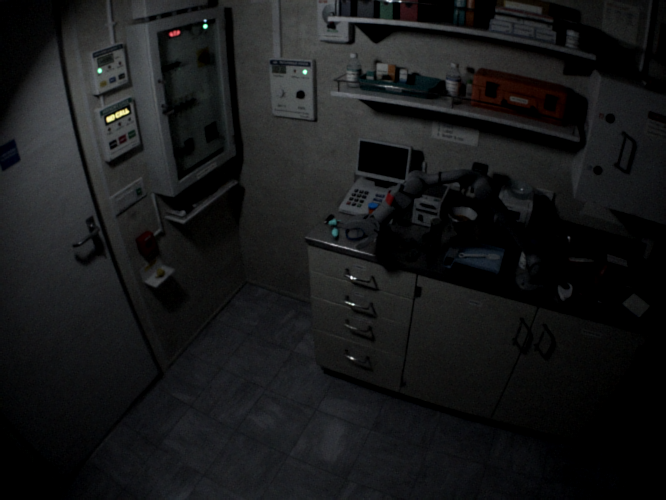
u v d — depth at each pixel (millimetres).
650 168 1228
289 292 2801
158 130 1677
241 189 2490
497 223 1691
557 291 1460
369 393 2194
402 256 1638
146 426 1949
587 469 1704
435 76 1684
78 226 1528
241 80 2081
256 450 1895
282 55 1912
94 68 1344
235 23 1906
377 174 1932
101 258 1687
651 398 1993
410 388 2005
